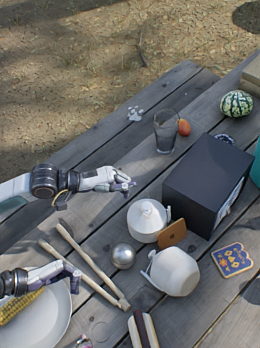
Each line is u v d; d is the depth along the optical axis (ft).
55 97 8.665
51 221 4.041
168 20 10.135
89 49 9.589
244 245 3.765
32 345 3.317
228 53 9.228
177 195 3.560
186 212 3.676
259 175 4.012
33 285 2.857
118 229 3.943
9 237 5.065
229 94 4.571
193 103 4.929
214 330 3.326
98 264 3.735
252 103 4.534
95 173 3.308
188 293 3.342
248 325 3.334
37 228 4.002
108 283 3.563
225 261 3.639
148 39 9.717
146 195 4.162
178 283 3.223
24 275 2.856
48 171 3.220
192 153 3.754
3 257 3.834
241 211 3.984
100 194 4.203
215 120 4.738
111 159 5.725
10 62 9.486
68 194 3.214
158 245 3.815
